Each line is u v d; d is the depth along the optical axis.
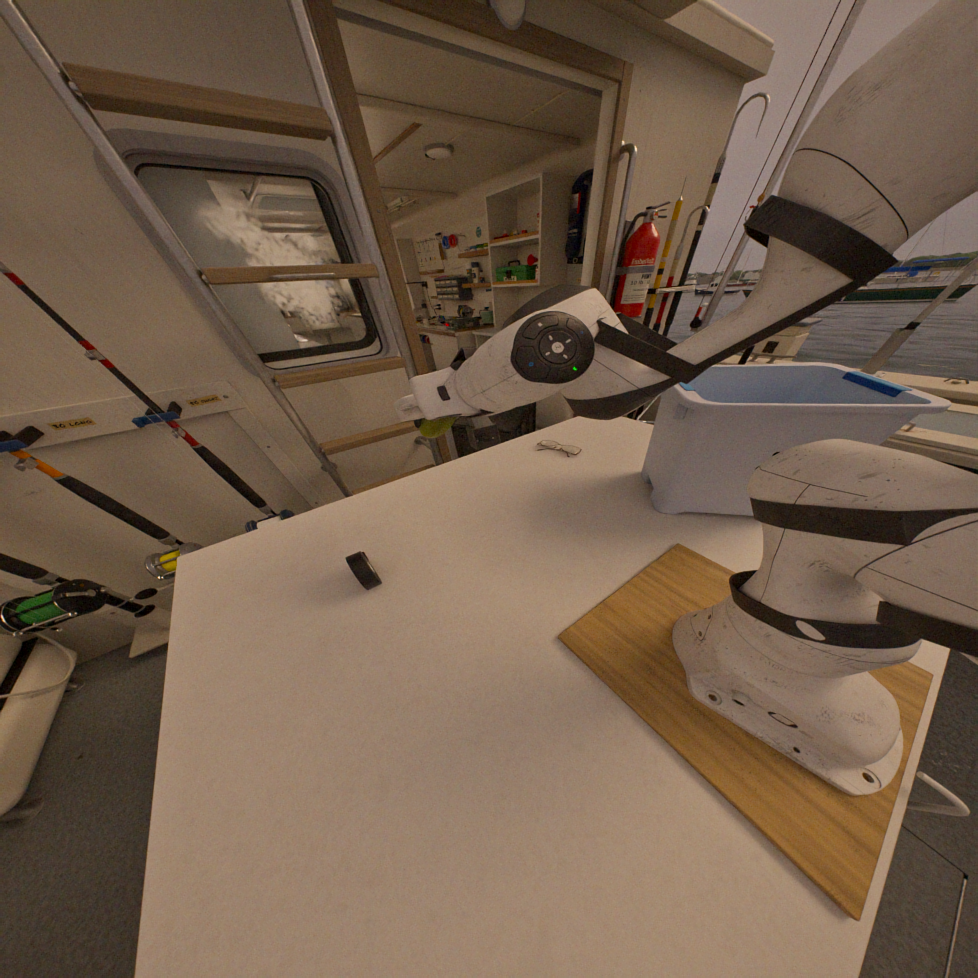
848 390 0.536
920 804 0.319
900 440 0.946
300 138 0.661
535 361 0.236
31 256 0.573
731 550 0.575
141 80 0.456
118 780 0.824
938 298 1.111
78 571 0.923
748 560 0.553
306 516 0.730
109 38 0.496
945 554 0.169
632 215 1.225
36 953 0.609
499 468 0.870
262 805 0.320
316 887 0.274
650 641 0.432
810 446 0.249
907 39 0.145
